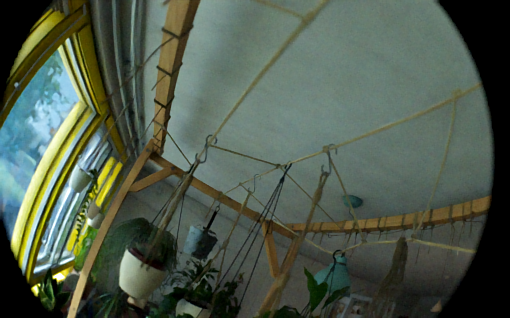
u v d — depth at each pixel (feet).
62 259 4.300
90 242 4.723
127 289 1.189
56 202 2.841
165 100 2.135
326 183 3.320
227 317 7.257
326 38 1.415
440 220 1.672
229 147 3.714
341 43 1.388
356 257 6.990
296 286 10.572
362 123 1.970
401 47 1.127
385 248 4.860
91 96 2.855
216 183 5.880
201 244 3.419
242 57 1.955
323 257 9.422
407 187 2.394
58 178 2.894
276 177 3.928
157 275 1.287
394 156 2.091
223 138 3.532
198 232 3.555
